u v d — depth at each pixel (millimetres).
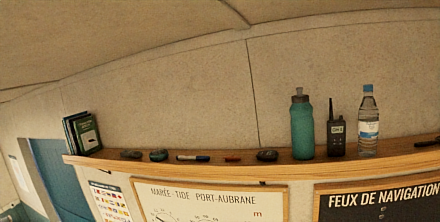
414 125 539
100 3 275
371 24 535
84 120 962
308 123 567
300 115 568
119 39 543
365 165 455
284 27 637
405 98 538
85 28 369
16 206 2163
